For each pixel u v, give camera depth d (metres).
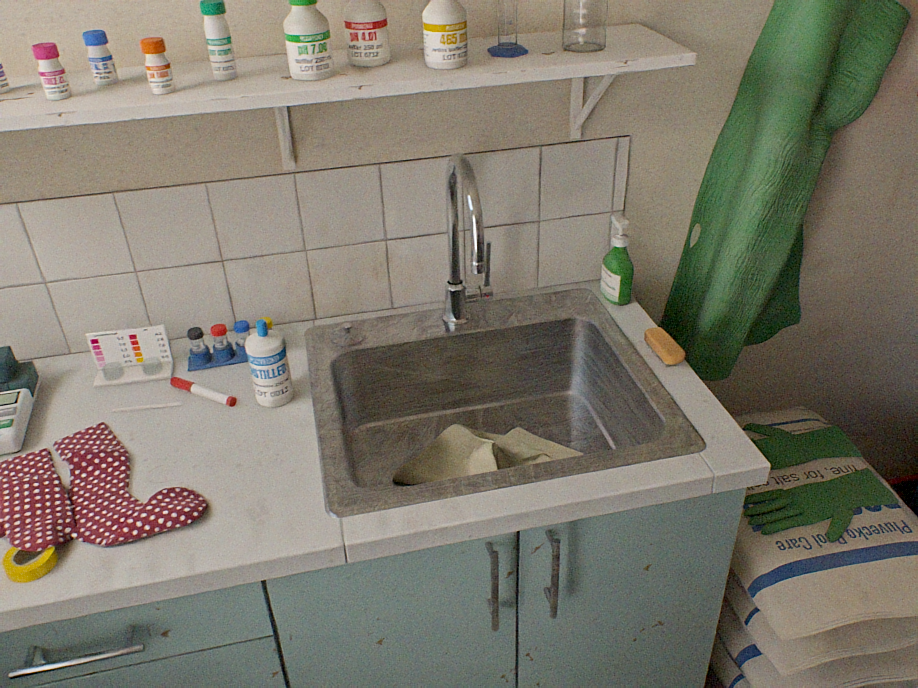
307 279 1.524
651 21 1.415
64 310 1.452
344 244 1.503
